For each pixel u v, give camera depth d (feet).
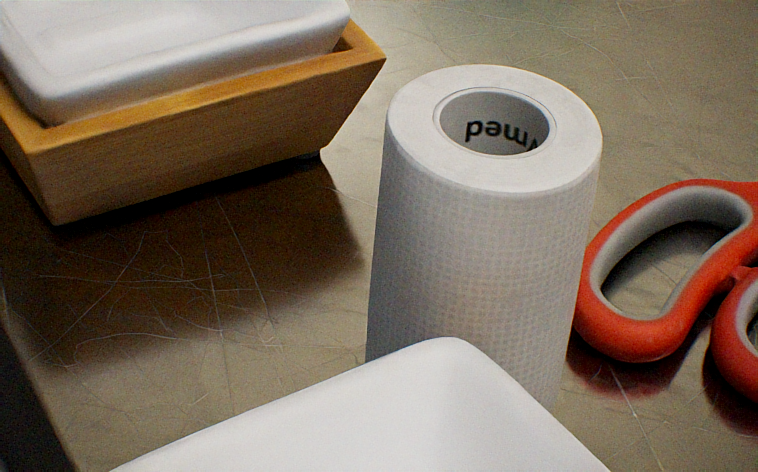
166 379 1.257
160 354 1.277
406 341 1.159
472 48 1.638
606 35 1.673
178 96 1.332
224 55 1.329
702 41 1.678
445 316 1.126
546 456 1.007
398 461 1.058
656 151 1.524
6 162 1.451
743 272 1.348
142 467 0.971
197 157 1.388
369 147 1.500
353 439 1.037
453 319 1.126
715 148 1.534
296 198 1.437
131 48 1.470
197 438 0.990
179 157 1.374
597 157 1.093
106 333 1.291
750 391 1.258
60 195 1.334
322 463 1.028
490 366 1.055
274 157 1.449
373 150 1.497
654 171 1.500
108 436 1.207
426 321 1.136
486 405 1.044
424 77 1.147
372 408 1.042
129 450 1.198
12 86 1.327
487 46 1.643
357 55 1.398
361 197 1.443
